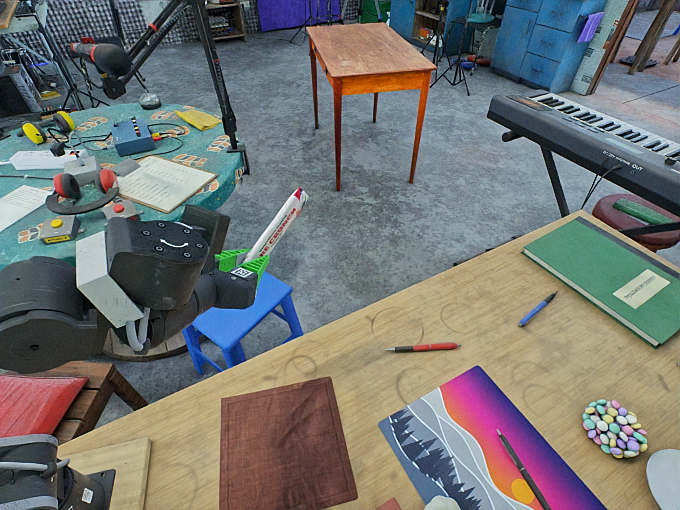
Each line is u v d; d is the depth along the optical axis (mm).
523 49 3541
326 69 2091
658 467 520
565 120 1281
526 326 701
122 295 275
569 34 3136
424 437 558
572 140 1211
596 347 667
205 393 612
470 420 576
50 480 396
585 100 3427
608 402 576
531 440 554
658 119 3128
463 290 766
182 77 3953
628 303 711
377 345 674
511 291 763
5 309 245
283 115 3248
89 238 286
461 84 3740
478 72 3987
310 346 674
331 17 5175
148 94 1531
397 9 4716
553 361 648
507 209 2256
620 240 840
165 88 3730
